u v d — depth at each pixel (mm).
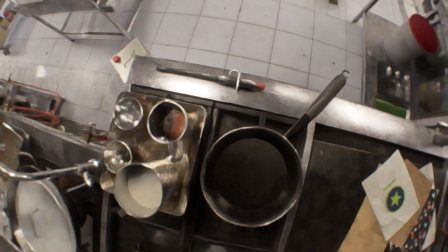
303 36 1383
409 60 1061
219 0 1412
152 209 308
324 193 430
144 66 457
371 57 1164
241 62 1364
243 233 456
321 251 417
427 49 827
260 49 1372
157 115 353
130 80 454
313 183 433
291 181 388
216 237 433
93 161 505
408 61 1167
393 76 1122
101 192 511
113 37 1393
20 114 727
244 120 480
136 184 324
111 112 1338
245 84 429
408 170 430
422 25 843
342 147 440
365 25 1187
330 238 420
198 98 448
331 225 423
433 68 1163
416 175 427
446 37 469
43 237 392
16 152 480
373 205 423
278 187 402
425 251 406
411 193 420
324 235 421
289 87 451
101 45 1388
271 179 404
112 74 1364
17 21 1456
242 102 448
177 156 409
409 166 431
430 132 440
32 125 557
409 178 425
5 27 1260
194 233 428
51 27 1093
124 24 1402
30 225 398
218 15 1399
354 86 1349
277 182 403
